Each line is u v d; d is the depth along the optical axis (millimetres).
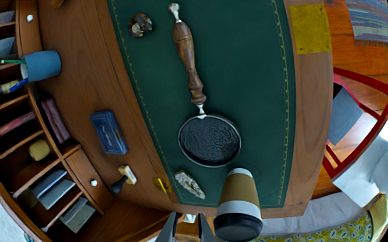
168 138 251
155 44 190
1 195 116
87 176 371
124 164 332
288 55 146
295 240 726
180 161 266
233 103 192
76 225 315
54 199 270
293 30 133
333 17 520
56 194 290
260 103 180
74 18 210
